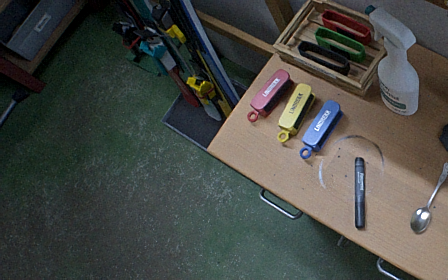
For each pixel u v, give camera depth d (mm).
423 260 746
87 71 1869
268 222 1631
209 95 1403
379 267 840
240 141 820
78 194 1689
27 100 1844
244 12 1213
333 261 1582
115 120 1783
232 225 1631
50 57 1910
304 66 850
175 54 1310
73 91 1841
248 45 1251
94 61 1884
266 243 1608
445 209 770
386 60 689
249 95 847
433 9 731
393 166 795
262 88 807
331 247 1597
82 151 1747
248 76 1812
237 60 1778
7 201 1692
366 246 756
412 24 814
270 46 1210
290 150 811
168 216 1649
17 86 1872
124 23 1210
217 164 1704
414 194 779
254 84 854
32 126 1799
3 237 1642
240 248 1605
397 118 821
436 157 797
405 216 769
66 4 1796
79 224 1650
